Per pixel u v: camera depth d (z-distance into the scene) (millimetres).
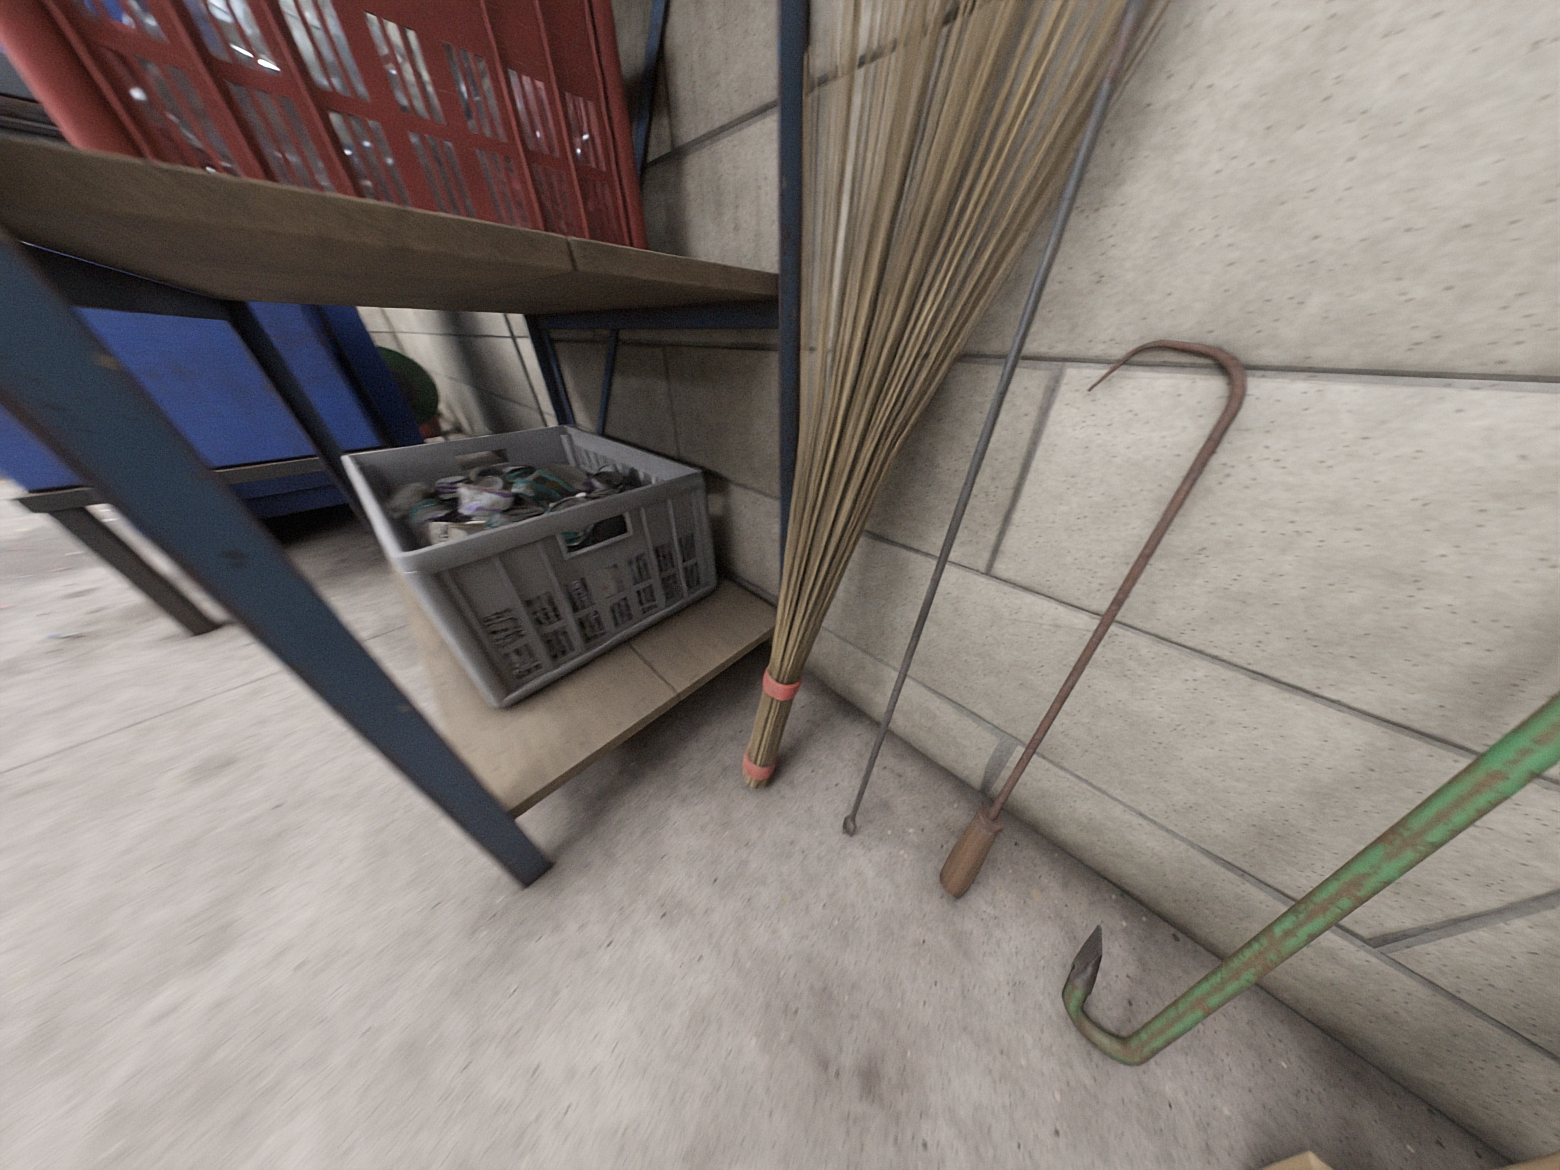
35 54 210
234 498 194
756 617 674
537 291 400
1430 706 240
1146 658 337
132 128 235
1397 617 235
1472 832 249
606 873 462
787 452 502
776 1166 300
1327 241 202
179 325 668
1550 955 248
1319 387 222
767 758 516
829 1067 341
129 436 168
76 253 234
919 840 498
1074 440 310
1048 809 477
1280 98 196
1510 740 191
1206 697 318
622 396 809
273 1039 350
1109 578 332
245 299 592
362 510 826
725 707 671
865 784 451
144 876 452
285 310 740
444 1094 326
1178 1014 303
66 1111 316
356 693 261
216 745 595
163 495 179
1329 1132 317
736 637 628
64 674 711
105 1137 306
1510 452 191
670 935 415
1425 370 199
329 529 1243
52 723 623
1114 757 392
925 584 467
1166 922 431
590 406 944
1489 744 231
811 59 329
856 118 325
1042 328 296
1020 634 409
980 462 276
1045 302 289
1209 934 399
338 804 524
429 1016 363
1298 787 301
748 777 533
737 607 698
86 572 1004
